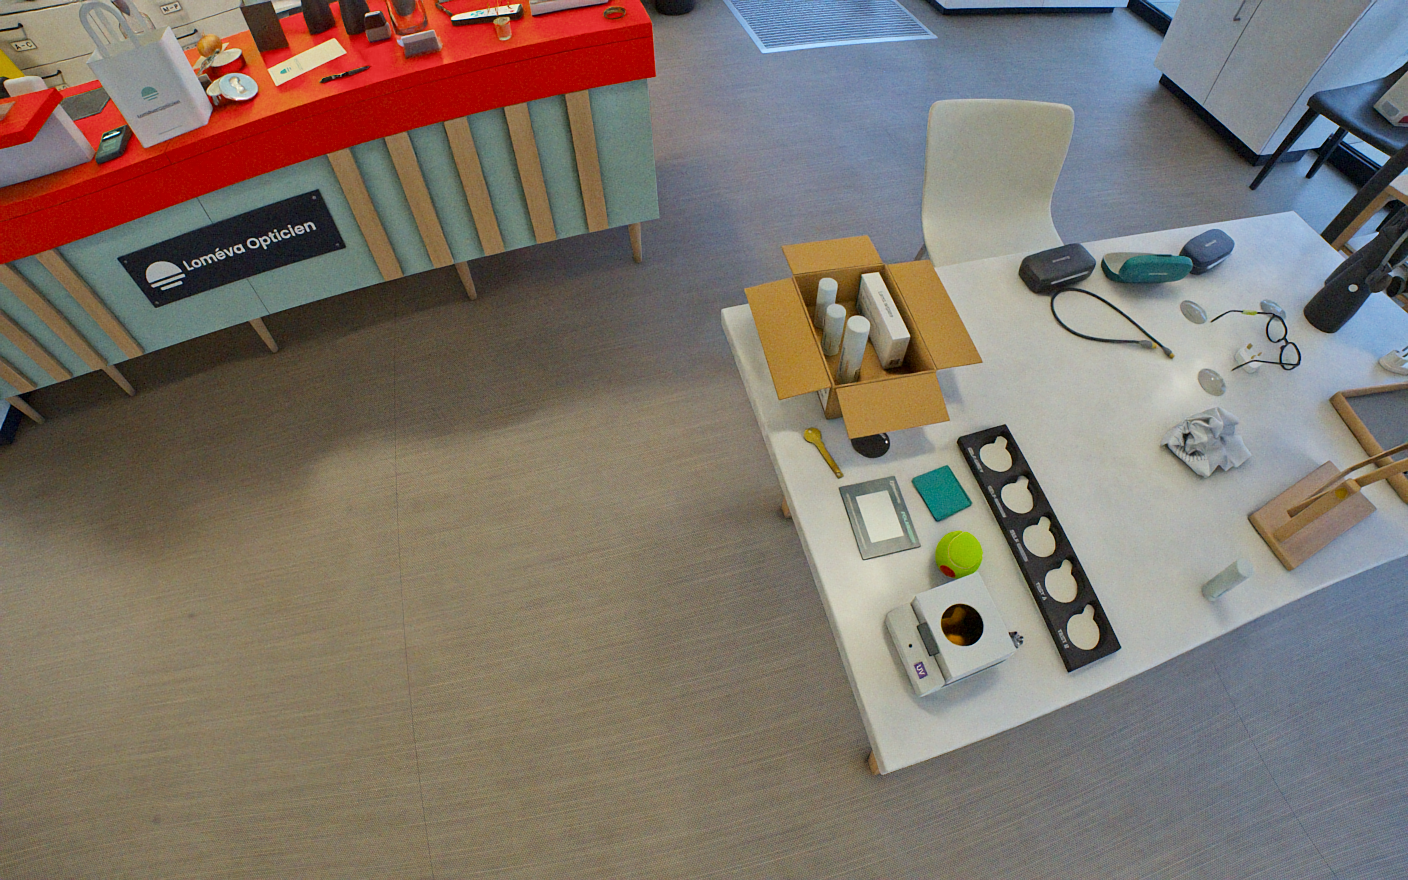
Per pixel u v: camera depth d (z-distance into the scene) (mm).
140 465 2069
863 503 1048
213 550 1886
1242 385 1132
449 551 1863
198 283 1878
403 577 1826
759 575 1789
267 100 1581
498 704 1635
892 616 921
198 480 2025
